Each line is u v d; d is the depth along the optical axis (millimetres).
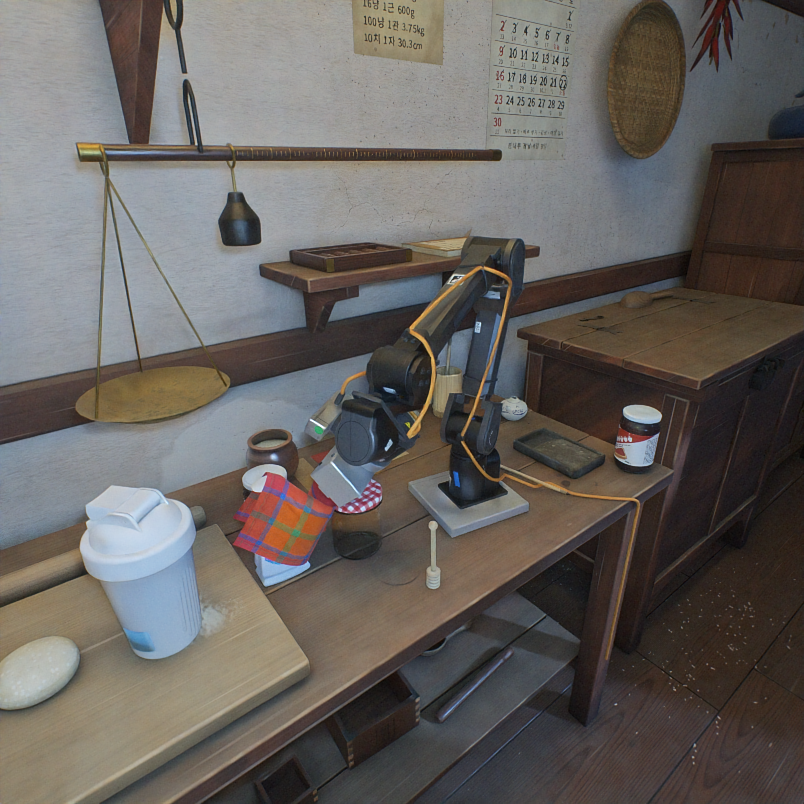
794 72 2018
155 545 520
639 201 1660
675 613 1598
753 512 1804
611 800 1127
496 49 1135
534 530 837
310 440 1173
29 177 728
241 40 832
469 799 1134
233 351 978
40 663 539
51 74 707
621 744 1236
